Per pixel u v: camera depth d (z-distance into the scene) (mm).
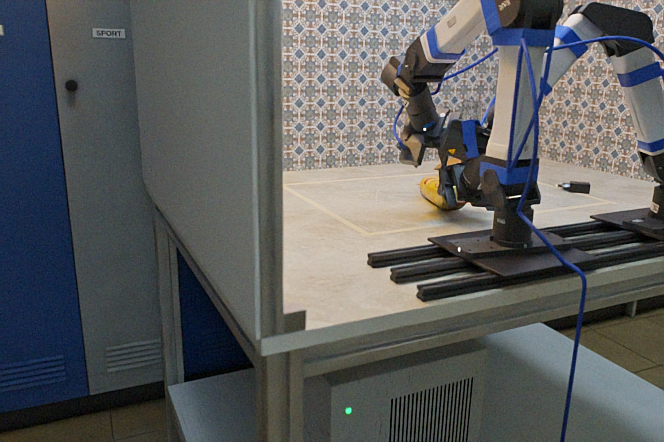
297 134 1669
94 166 1663
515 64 873
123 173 1700
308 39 1611
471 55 1859
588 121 1805
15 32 1502
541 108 1975
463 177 1163
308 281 869
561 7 865
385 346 793
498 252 913
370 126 1765
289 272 904
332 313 763
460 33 978
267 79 621
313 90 1656
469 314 843
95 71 1601
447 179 1193
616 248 1049
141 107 1399
